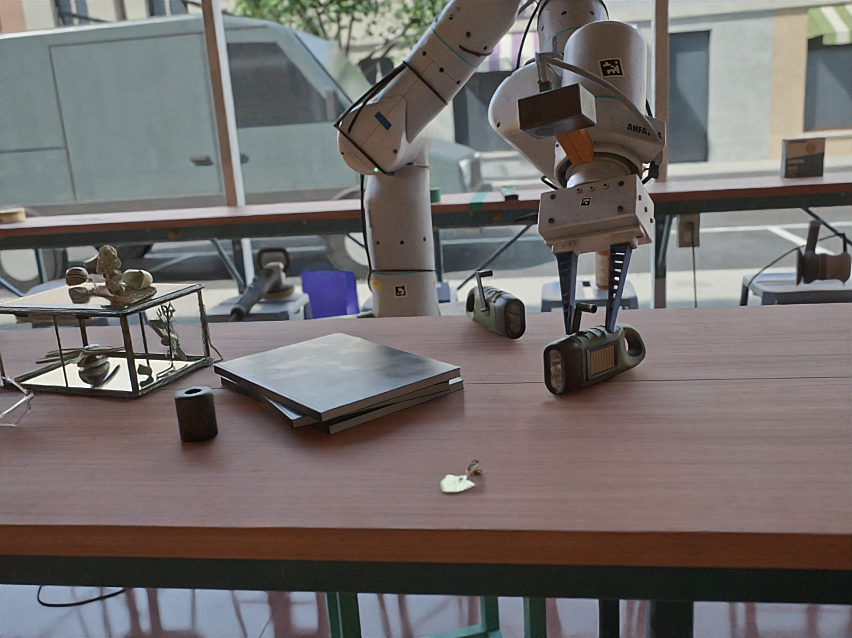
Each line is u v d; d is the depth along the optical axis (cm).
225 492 62.4
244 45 679.6
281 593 236.6
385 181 144.6
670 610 54.8
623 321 104.6
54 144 727.7
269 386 79.1
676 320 103.3
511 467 63.2
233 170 317.9
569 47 93.5
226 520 57.8
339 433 72.9
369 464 65.7
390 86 132.3
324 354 89.0
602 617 118.7
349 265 713.9
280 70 680.5
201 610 230.8
